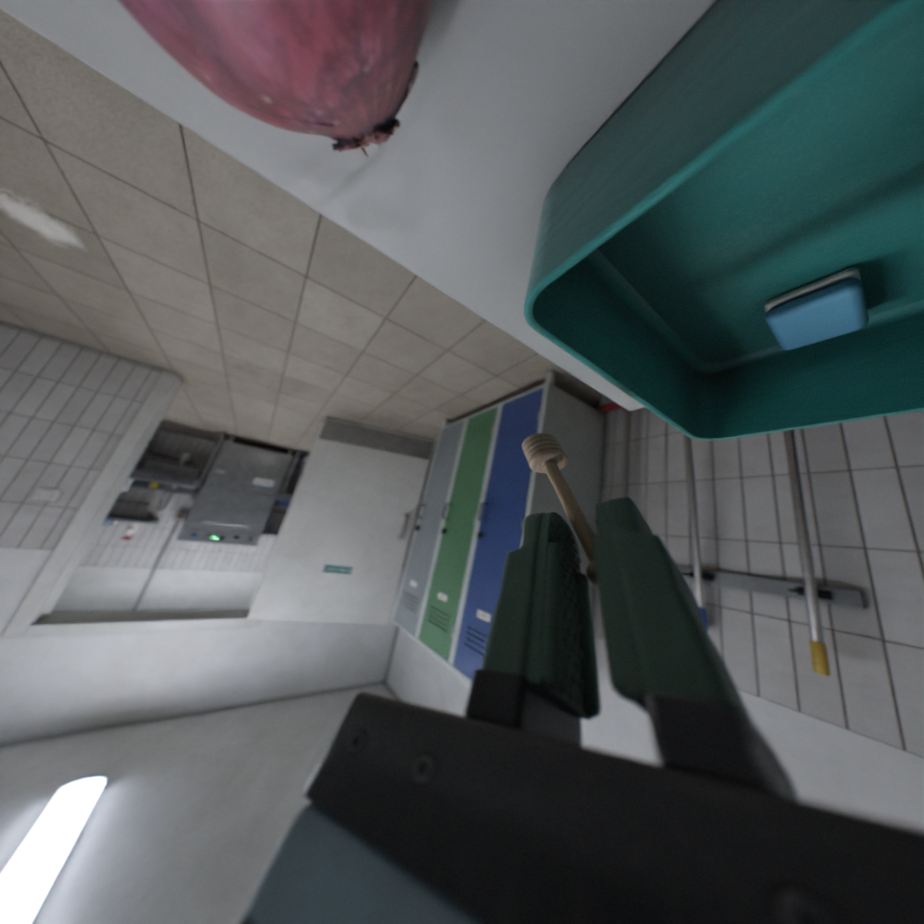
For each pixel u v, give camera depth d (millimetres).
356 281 1021
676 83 72
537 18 78
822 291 130
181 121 109
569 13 77
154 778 1350
